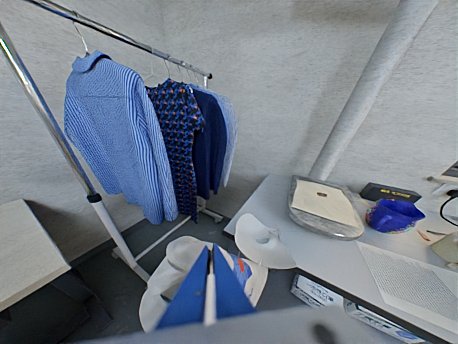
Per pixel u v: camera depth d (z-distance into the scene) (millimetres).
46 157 621
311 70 587
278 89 675
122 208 1023
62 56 558
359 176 666
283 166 832
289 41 582
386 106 527
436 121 485
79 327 649
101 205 535
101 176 655
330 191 518
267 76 674
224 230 409
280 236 401
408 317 249
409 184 591
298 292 673
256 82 709
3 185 553
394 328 557
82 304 724
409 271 328
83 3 554
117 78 328
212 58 764
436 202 574
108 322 652
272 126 764
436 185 553
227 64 740
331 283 293
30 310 691
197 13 705
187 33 772
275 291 704
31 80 314
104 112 438
